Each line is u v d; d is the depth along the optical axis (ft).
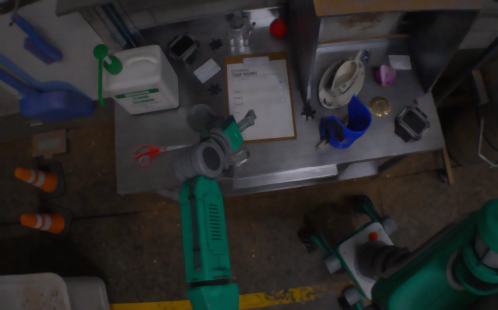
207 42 4.356
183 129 4.093
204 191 2.174
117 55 3.452
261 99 4.129
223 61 4.282
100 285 5.899
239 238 6.638
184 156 2.274
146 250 6.637
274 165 3.952
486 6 4.505
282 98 4.122
